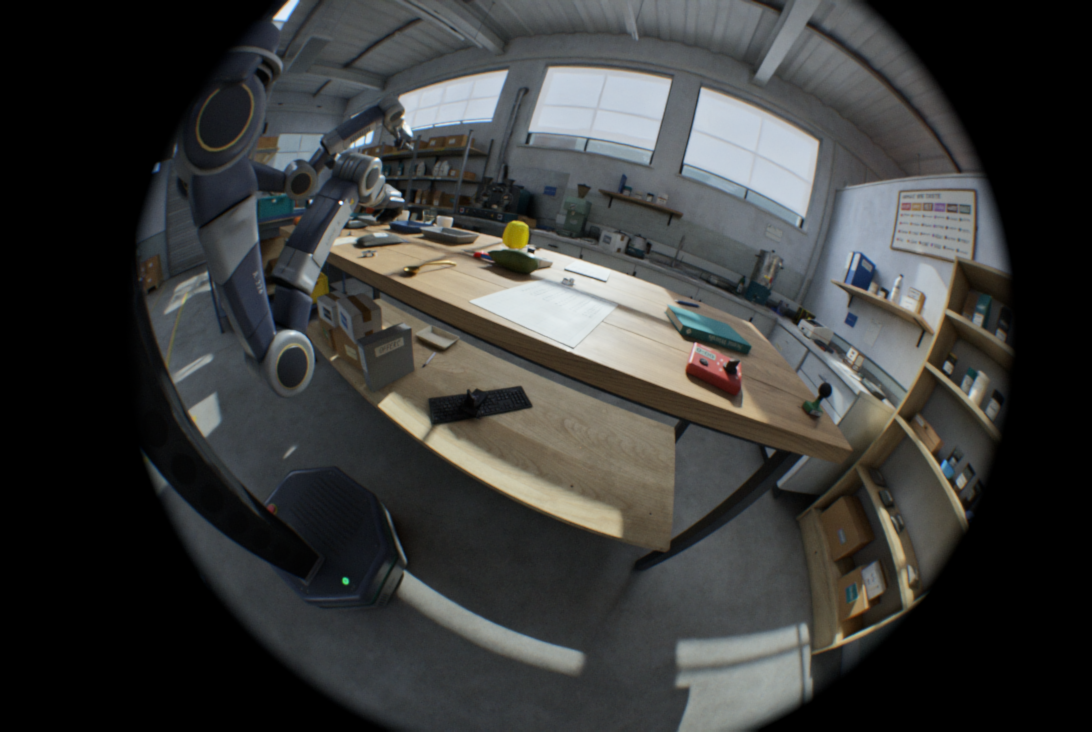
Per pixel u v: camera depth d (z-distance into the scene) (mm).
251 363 142
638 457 964
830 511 672
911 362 562
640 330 510
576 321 465
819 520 702
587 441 995
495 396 1081
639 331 504
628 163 2286
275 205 813
